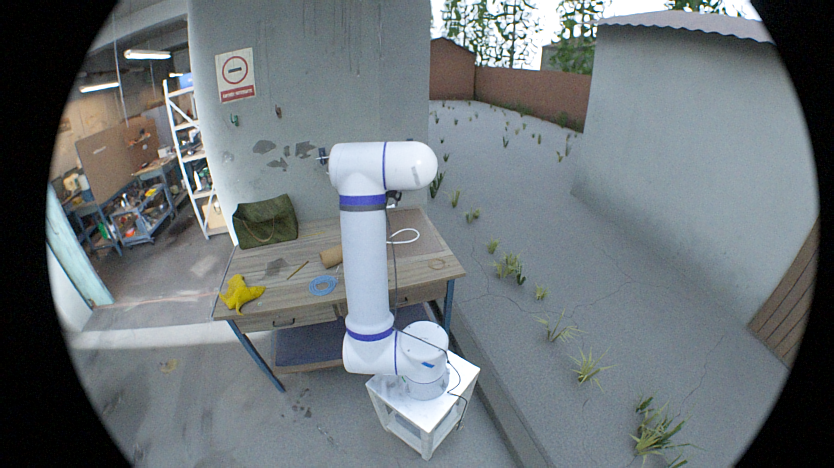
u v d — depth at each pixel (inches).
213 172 50.33
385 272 31.14
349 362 30.96
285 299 42.46
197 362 55.11
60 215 38.17
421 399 34.85
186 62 230.62
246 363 59.21
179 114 252.04
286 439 44.00
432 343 31.98
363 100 56.00
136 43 125.55
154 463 26.76
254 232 53.97
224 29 36.44
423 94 59.83
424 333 33.29
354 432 48.46
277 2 38.07
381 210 29.25
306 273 48.64
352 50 49.40
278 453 40.61
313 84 50.30
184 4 92.56
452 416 48.49
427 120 63.49
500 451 45.33
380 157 26.78
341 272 49.54
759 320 54.22
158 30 124.74
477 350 65.17
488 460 43.69
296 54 45.62
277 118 50.96
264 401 51.01
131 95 151.67
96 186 70.18
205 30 34.61
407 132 63.39
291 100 50.24
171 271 85.61
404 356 31.28
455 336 69.08
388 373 31.83
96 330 49.36
